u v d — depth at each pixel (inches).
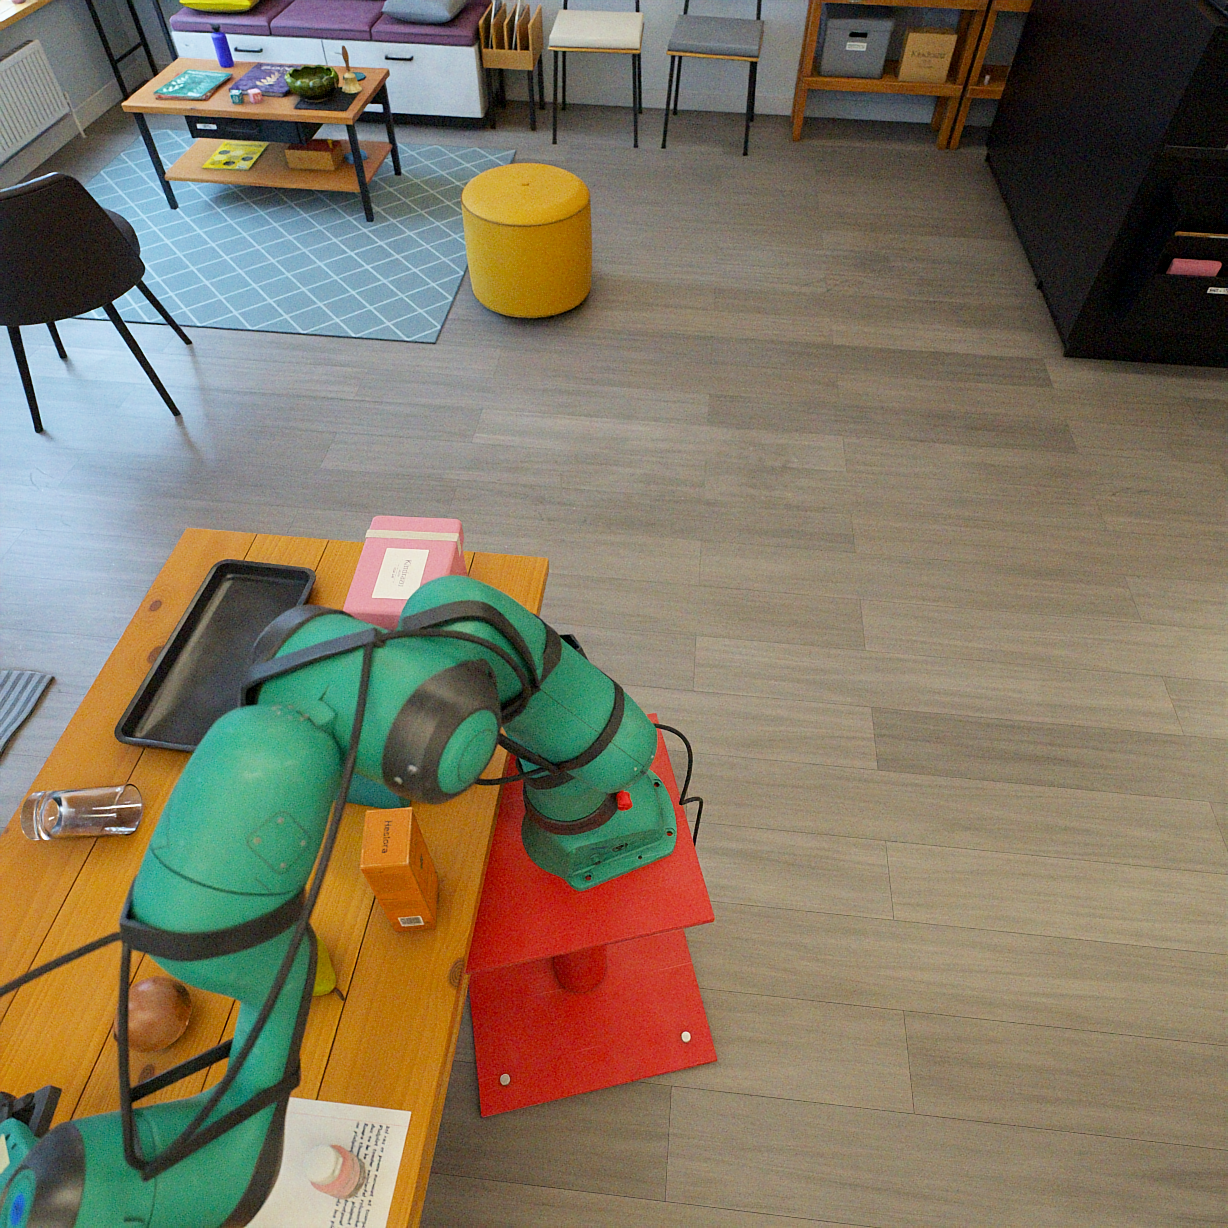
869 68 160.36
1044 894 72.44
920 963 68.65
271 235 142.73
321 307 128.83
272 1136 26.02
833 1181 59.15
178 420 111.46
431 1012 37.60
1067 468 107.88
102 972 38.47
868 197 155.38
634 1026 64.89
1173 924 70.96
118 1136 23.63
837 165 163.85
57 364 118.97
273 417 112.14
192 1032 36.94
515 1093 61.89
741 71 174.13
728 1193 58.62
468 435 110.35
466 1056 63.84
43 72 154.10
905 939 69.85
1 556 95.60
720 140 170.50
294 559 54.85
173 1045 36.60
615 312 129.55
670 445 109.65
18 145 150.08
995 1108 62.15
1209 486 106.08
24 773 78.36
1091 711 84.41
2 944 39.20
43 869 41.49
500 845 47.79
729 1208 58.08
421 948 39.35
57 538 97.51
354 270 135.88
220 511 100.71
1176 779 79.68
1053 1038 65.22
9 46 150.38
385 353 121.80
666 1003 65.97
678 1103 62.06
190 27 161.50
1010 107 152.17
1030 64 144.38
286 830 22.39
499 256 118.45
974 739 82.15
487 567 54.65
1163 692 86.00
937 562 97.09
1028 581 95.42
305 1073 35.99
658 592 93.58
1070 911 71.54
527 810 44.23
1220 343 119.58
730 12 166.51
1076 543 99.36
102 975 38.39
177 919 21.69
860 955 68.98
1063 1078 63.47
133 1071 35.95
